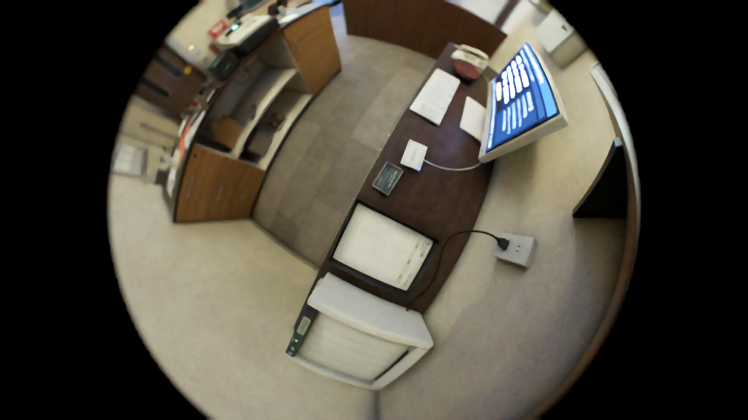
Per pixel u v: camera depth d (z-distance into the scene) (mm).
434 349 327
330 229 1252
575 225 116
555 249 156
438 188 518
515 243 267
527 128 214
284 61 735
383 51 1310
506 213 372
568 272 101
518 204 329
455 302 399
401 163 508
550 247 172
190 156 397
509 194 385
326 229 1252
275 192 1261
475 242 472
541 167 257
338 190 1261
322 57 910
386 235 510
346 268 496
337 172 1265
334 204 1258
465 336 269
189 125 349
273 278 774
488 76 538
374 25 1069
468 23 564
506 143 302
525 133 223
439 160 521
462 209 516
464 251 511
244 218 1127
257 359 254
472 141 524
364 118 1279
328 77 1188
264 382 179
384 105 1283
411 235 510
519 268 240
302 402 176
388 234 510
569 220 135
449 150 522
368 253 508
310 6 398
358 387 337
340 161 1267
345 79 1294
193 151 406
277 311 560
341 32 1330
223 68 308
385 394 293
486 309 270
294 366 323
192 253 397
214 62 244
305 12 393
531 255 214
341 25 1340
